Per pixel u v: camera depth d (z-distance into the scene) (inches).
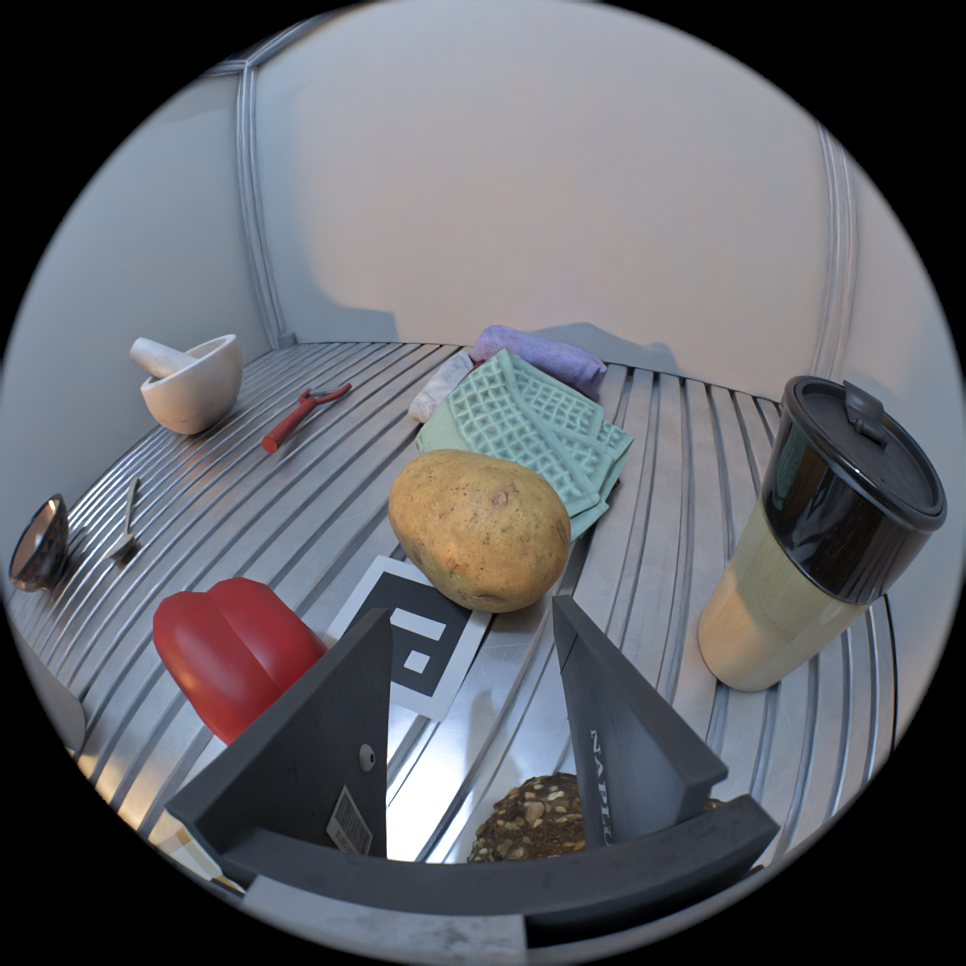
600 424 9.88
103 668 5.10
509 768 4.75
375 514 9.80
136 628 6.47
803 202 6.98
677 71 5.44
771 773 3.38
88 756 2.54
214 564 8.77
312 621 7.19
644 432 11.84
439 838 4.00
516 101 9.63
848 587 2.60
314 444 12.82
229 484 11.39
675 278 12.65
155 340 15.39
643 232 12.00
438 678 6.17
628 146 9.54
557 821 3.24
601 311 15.21
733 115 5.92
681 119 7.45
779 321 11.18
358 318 21.14
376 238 17.07
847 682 4.11
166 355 12.83
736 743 4.19
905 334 4.40
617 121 8.84
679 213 10.67
